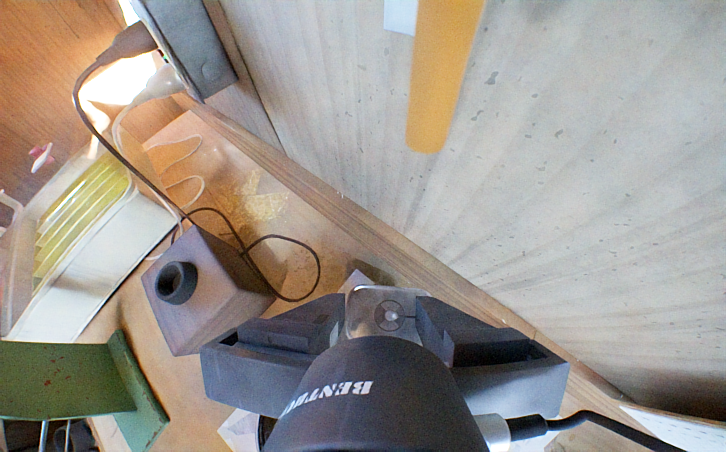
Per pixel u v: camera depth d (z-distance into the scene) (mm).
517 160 74
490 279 155
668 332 57
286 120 185
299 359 64
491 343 65
